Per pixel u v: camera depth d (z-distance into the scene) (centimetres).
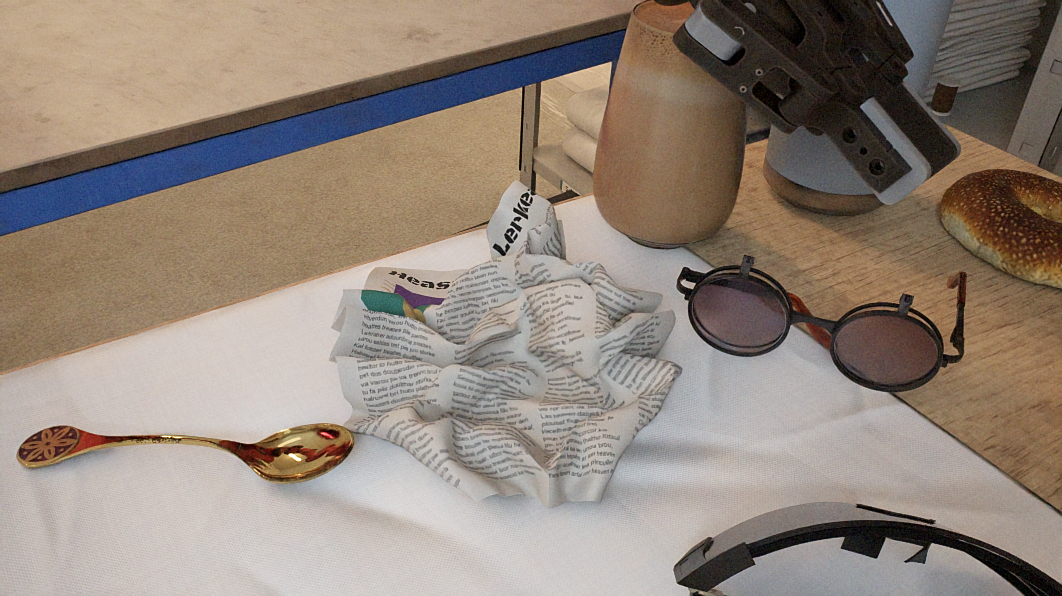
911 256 53.3
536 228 44.6
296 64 75.7
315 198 202.4
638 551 35.4
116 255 181.7
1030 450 41.0
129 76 72.4
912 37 49.2
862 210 55.4
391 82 75.9
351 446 37.4
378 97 76.0
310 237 189.9
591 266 43.0
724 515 37.0
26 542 34.4
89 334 162.1
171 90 70.7
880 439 40.9
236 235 189.3
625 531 36.1
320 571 34.0
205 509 36.0
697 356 44.9
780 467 39.2
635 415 38.0
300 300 47.0
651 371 40.3
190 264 180.4
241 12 84.6
